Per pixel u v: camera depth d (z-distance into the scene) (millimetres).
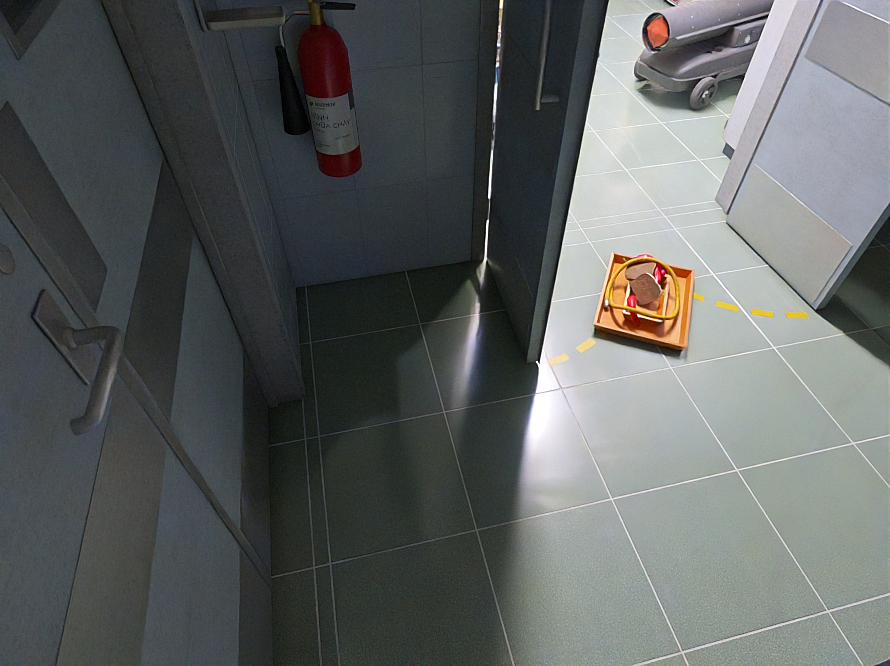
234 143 1369
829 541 1507
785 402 1816
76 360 647
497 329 2037
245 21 1196
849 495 1597
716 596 1413
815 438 1724
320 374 1898
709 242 2375
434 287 2189
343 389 1855
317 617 1382
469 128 1870
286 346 1636
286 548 1497
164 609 778
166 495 853
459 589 1426
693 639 1347
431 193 2022
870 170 1777
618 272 2151
